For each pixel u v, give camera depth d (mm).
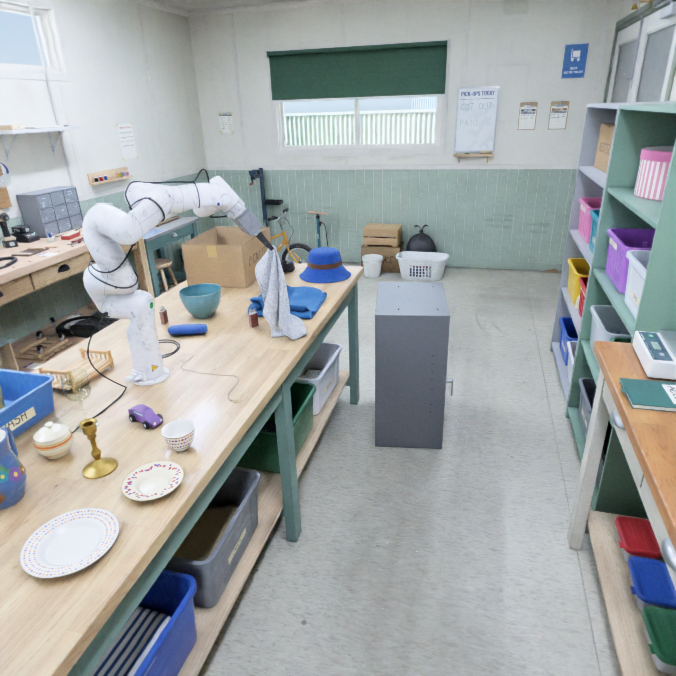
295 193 5934
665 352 1609
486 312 4523
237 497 2028
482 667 1693
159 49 5049
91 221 1468
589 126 3154
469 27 4849
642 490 1347
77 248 3394
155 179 5139
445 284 5251
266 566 2094
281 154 5790
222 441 1428
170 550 1241
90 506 1209
